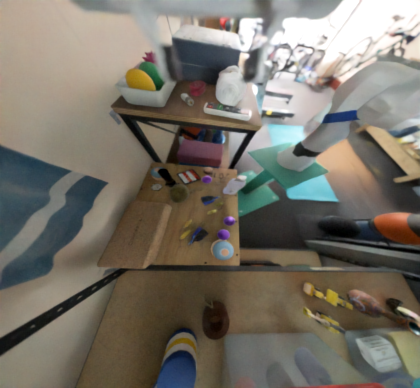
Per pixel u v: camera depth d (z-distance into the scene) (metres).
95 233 0.327
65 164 0.237
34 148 0.192
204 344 0.330
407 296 0.450
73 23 0.220
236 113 0.299
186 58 0.333
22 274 0.149
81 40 0.236
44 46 0.188
